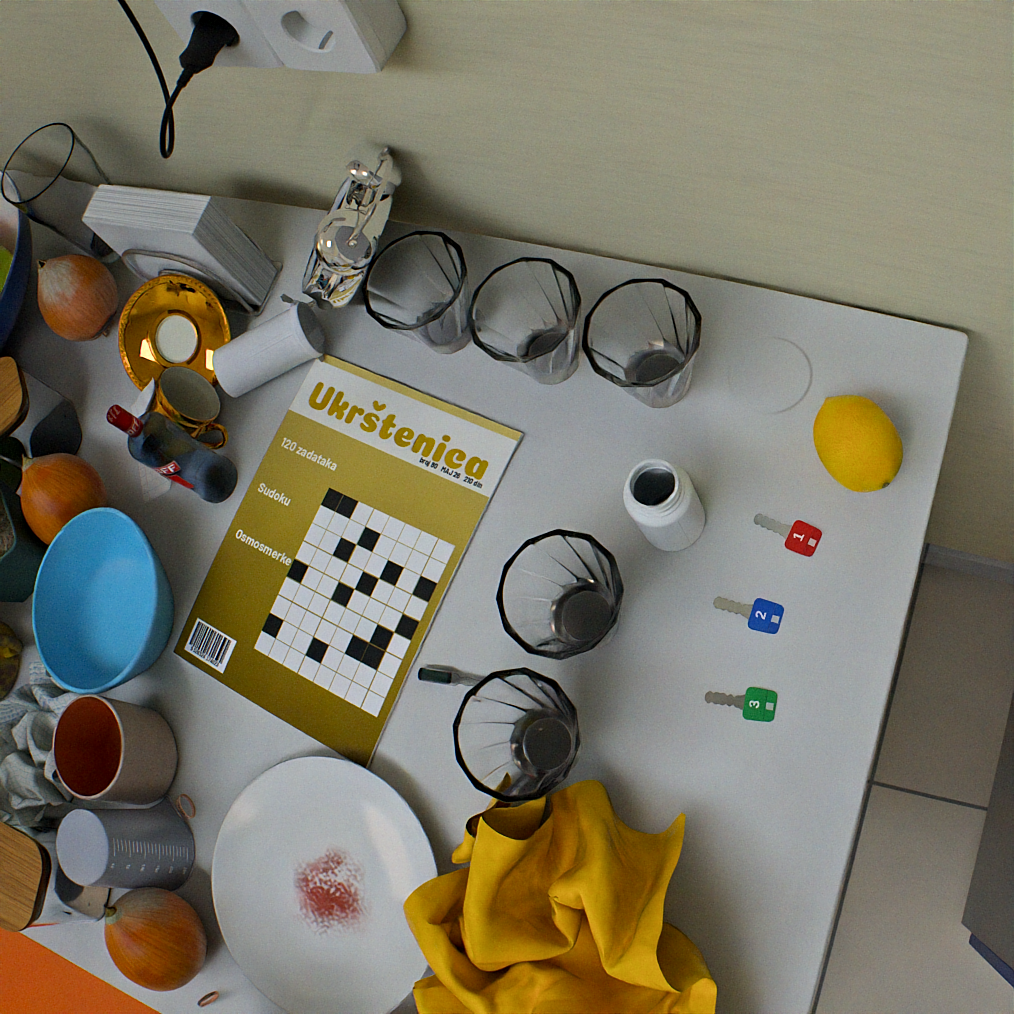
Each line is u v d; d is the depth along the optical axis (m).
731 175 0.678
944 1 0.478
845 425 0.701
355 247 0.691
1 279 0.748
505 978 0.601
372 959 0.640
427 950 0.586
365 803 0.671
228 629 0.714
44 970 0.877
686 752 0.693
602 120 0.646
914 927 1.333
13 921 0.555
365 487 0.747
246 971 0.623
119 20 0.599
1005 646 1.446
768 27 0.527
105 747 0.676
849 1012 1.299
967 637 1.450
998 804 1.288
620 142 0.667
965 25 0.491
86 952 0.637
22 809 0.638
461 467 0.751
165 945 0.581
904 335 0.784
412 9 0.561
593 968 0.626
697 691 0.705
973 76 0.527
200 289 0.746
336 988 0.631
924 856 1.361
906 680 1.433
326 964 0.639
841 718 0.699
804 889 0.665
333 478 0.749
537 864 0.622
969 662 1.440
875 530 0.738
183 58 0.525
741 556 0.733
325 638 0.712
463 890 0.624
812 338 0.783
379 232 0.721
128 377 0.784
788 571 0.730
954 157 0.601
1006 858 1.115
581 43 0.571
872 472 0.698
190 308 0.754
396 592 0.722
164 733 0.671
